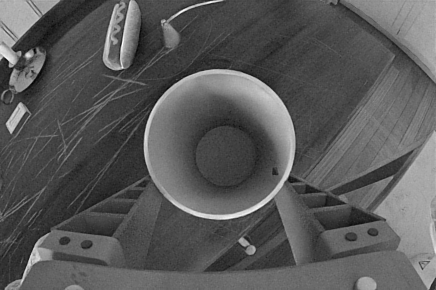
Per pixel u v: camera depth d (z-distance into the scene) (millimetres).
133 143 335
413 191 319
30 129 373
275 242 911
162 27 347
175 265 278
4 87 430
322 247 71
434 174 319
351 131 1215
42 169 343
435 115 1158
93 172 330
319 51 347
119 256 75
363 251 64
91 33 425
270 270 54
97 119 356
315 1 385
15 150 365
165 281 52
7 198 337
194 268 275
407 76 1270
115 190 317
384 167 526
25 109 375
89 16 448
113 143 339
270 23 375
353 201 1101
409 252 288
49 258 67
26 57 434
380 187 1097
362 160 1158
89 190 322
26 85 410
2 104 412
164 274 54
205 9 402
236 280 52
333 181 1149
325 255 68
